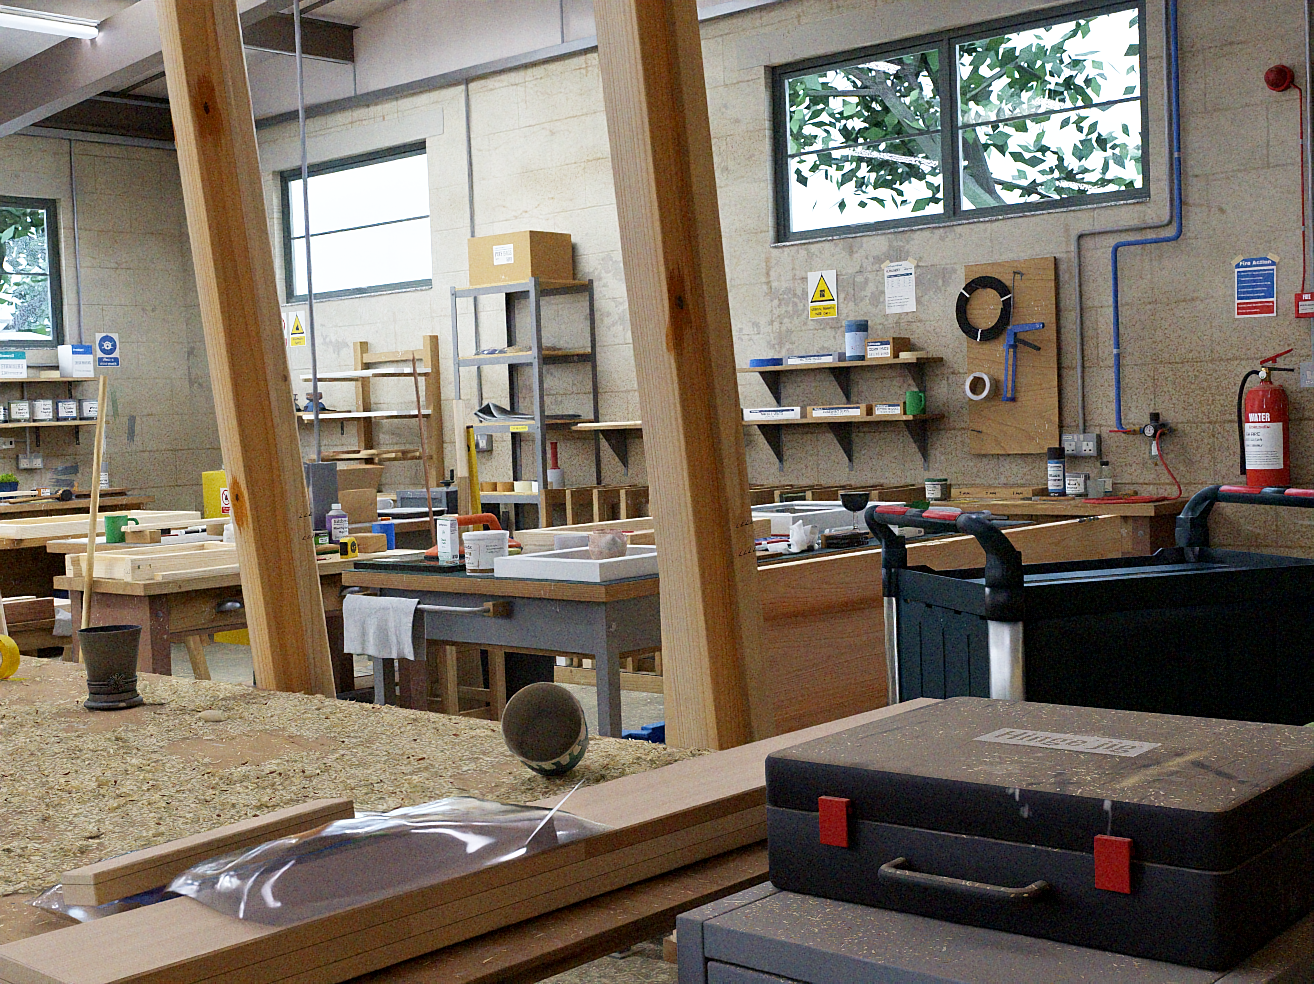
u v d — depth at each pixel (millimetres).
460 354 8869
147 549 5625
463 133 8750
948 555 4247
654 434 1724
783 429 7456
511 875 1156
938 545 4213
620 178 1694
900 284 6994
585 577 3802
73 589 5380
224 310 2203
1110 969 975
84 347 9899
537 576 3908
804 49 7250
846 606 3949
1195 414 6171
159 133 10455
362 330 9410
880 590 4025
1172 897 974
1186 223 6150
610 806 1307
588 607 3834
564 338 8342
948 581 2950
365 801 1558
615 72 1674
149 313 10410
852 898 1120
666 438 1713
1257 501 3211
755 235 7496
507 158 8539
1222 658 2889
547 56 8233
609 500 7659
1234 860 962
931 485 6459
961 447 6847
